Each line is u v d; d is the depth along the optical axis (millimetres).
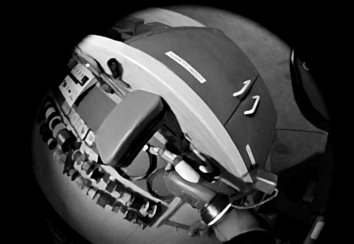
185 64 158
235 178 372
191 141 394
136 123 186
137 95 217
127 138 187
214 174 471
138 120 187
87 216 627
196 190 134
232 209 106
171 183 152
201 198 131
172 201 1042
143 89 222
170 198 911
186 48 140
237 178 350
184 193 142
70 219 450
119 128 193
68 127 405
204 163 452
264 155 385
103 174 640
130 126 186
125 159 214
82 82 258
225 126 240
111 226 793
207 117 198
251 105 275
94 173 541
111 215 782
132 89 267
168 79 147
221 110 224
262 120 327
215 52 170
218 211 105
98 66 136
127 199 687
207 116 197
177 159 159
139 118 187
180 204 1032
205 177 526
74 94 266
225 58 189
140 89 232
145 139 241
